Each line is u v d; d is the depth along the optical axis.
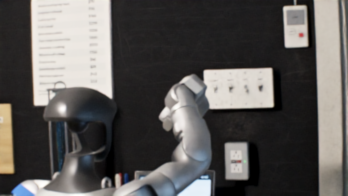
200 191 1.972
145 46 2.154
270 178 2.059
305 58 2.015
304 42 1.996
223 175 2.100
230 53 2.079
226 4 2.076
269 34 2.043
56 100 1.281
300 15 1.992
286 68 2.033
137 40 2.161
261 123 2.061
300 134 2.029
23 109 2.285
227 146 2.045
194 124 1.378
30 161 2.286
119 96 2.185
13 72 2.290
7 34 2.292
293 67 2.026
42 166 2.273
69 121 1.260
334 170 1.983
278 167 2.051
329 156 1.986
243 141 2.079
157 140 2.156
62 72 2.231
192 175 1.313
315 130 2.015
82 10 2.203
